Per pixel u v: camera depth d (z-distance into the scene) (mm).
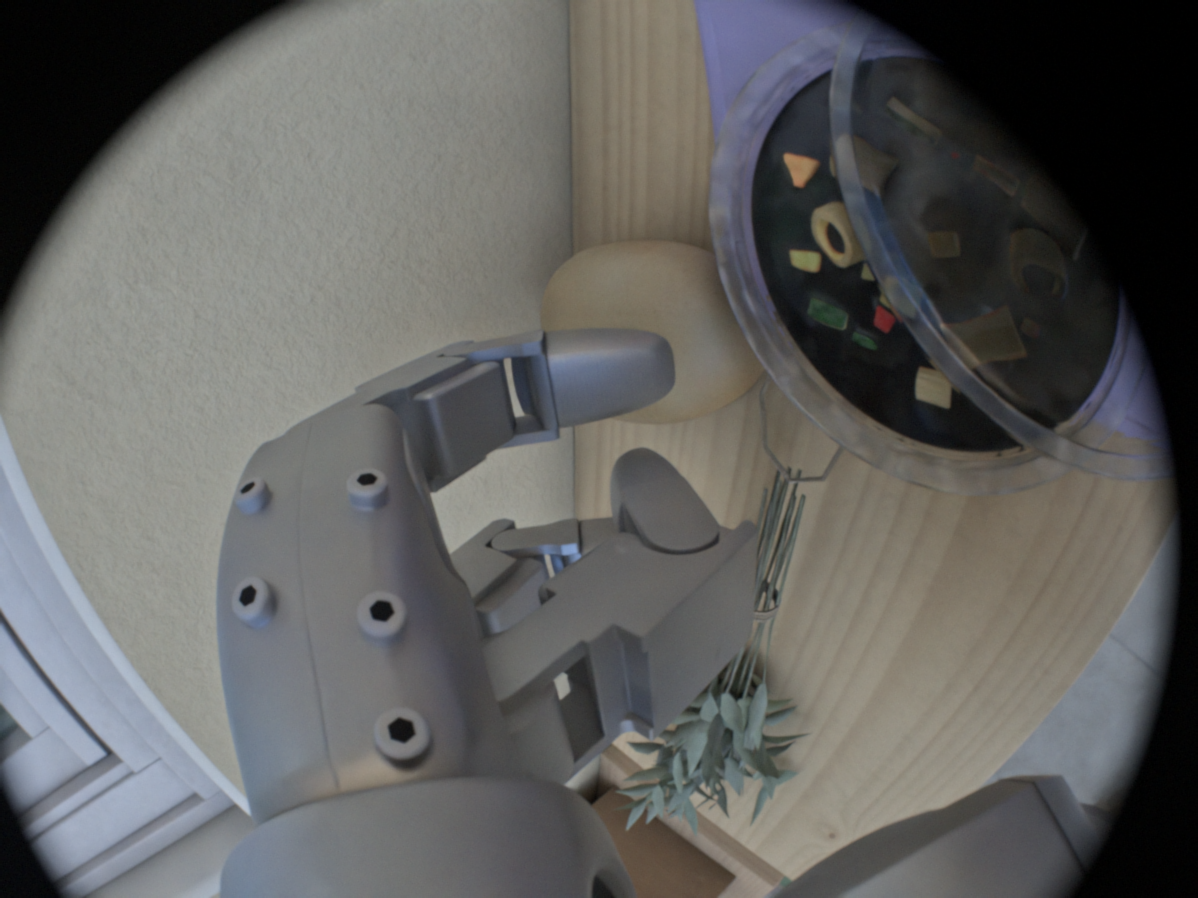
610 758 612
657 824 584
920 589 199
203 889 267
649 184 202
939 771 221
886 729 242
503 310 249
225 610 64
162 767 271
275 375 186
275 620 63
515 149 202
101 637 168
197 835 296
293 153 141
